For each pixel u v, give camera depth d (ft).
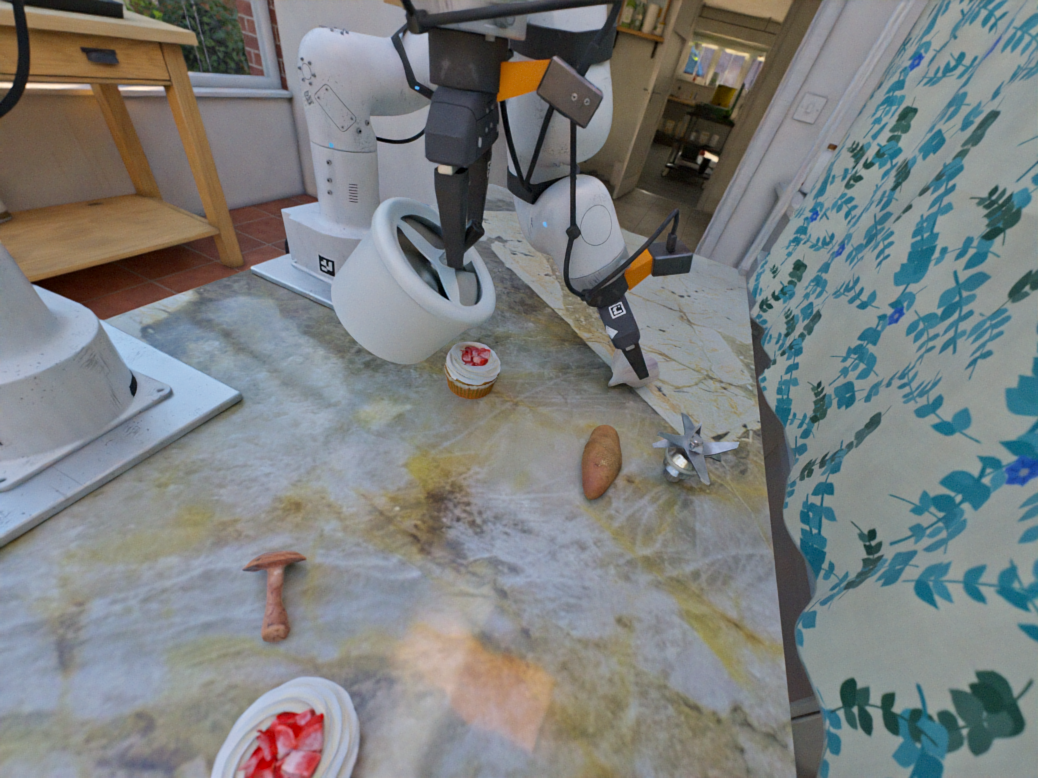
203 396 1.239
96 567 0.881
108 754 0.685
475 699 0.843
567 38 0.974
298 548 0.995
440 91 0.844
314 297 1.771
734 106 19.950
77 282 5.365
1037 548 0.651
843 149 2.374
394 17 6.458
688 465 1.312
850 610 0.948
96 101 5.607
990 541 0.730
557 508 1.237
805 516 1.292
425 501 1.163
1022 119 1.119
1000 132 1.180
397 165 7.908
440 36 0.816
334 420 1.315
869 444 1.140
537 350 1.861
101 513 0.964
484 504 1.195
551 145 1.155
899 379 1.216
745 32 25.666
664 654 0.985
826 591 1.138
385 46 1.532
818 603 1.103
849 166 2.275
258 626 0.860
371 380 1.490
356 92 1.454
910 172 1.610
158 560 0.914
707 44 26.892
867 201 1.947
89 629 0.801
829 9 4.590
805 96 5.071
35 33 3.712
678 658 0.985
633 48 14.317
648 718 0.880
